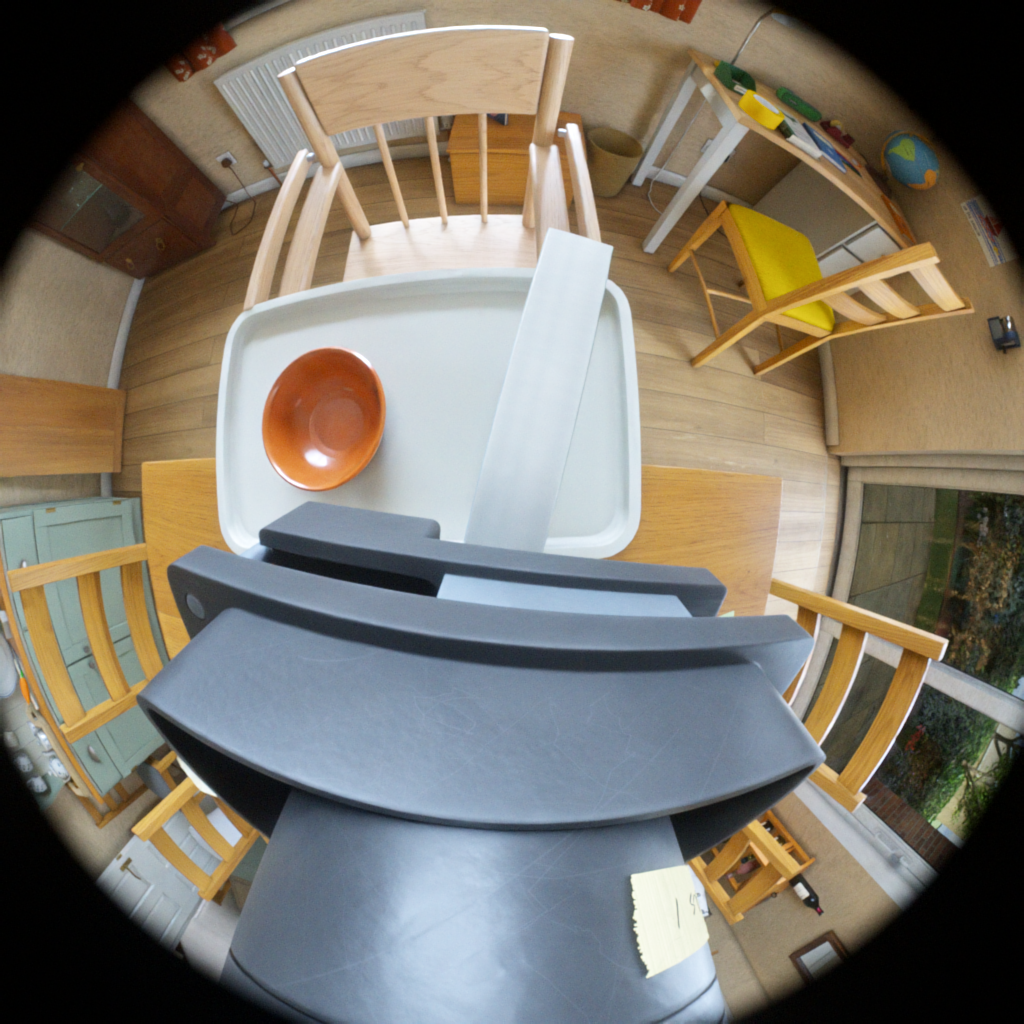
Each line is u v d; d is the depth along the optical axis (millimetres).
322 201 260
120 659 683
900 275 489
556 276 92
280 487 282
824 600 445
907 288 482
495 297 279
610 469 299
